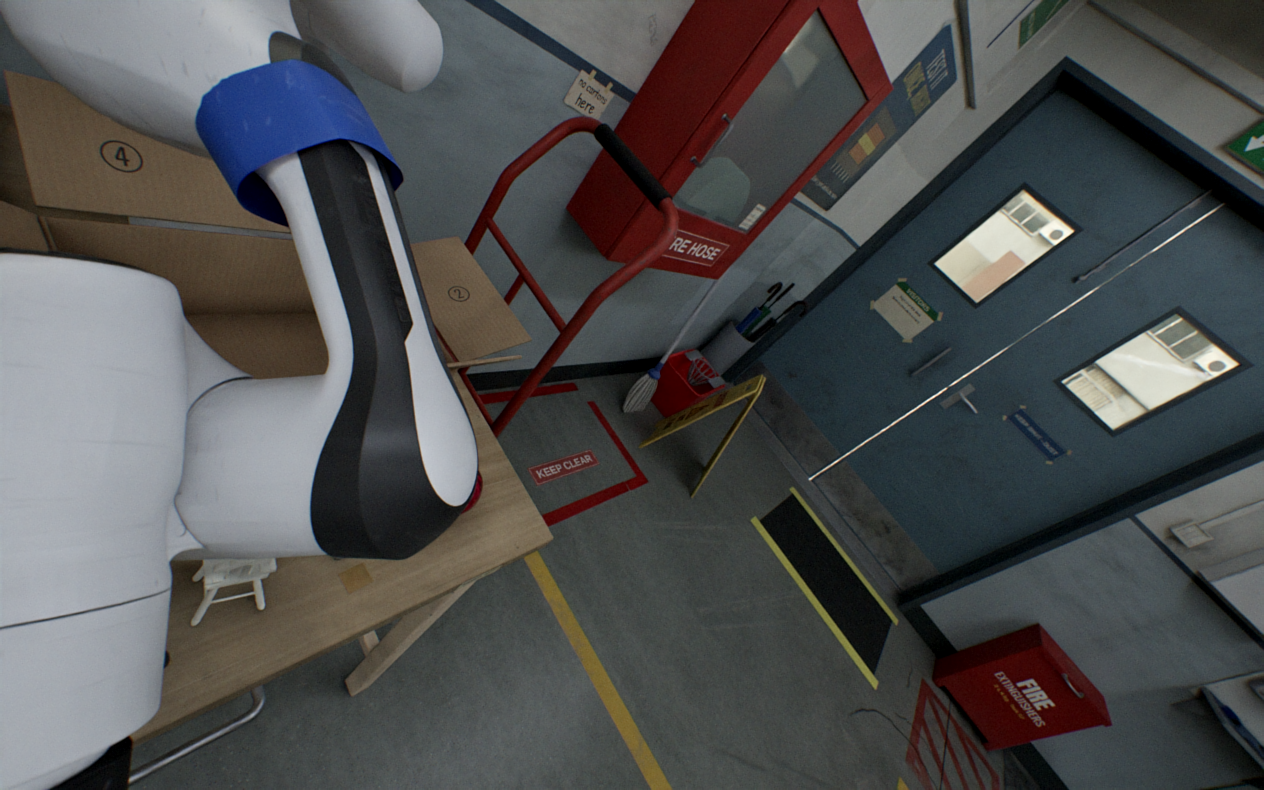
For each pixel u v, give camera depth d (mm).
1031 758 2519
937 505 2773
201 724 915
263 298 605
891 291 2785
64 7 194
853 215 2694
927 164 2492
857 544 3030
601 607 1612
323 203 215
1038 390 2446
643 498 2093
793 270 2873
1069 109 2262
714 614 1904
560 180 1258
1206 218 2051
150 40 198
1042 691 2264
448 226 1174
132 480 172
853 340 2939
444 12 810
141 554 177
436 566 559
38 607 147
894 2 1434
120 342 174
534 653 1380
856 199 2526
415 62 591
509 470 714
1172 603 2141
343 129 218
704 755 1493
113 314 174
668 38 1096
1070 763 2424
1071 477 2409
